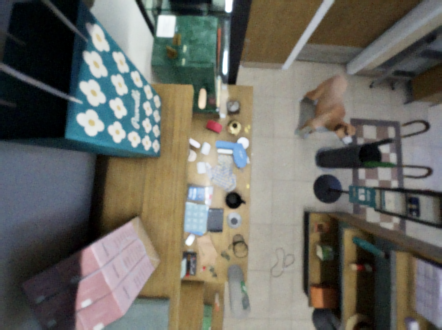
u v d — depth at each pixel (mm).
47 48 161
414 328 739
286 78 1780
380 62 1568
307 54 1689
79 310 186
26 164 199
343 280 1099
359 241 1060
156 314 279
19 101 137
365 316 1060
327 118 1199
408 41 1289
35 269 213
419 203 813
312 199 1653
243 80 1772
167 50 405
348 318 1064
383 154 1707
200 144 787
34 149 207
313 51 1640
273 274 1578
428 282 716
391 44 1327
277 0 1047
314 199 1653
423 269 741
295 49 1474
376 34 1377
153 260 278
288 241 1610
